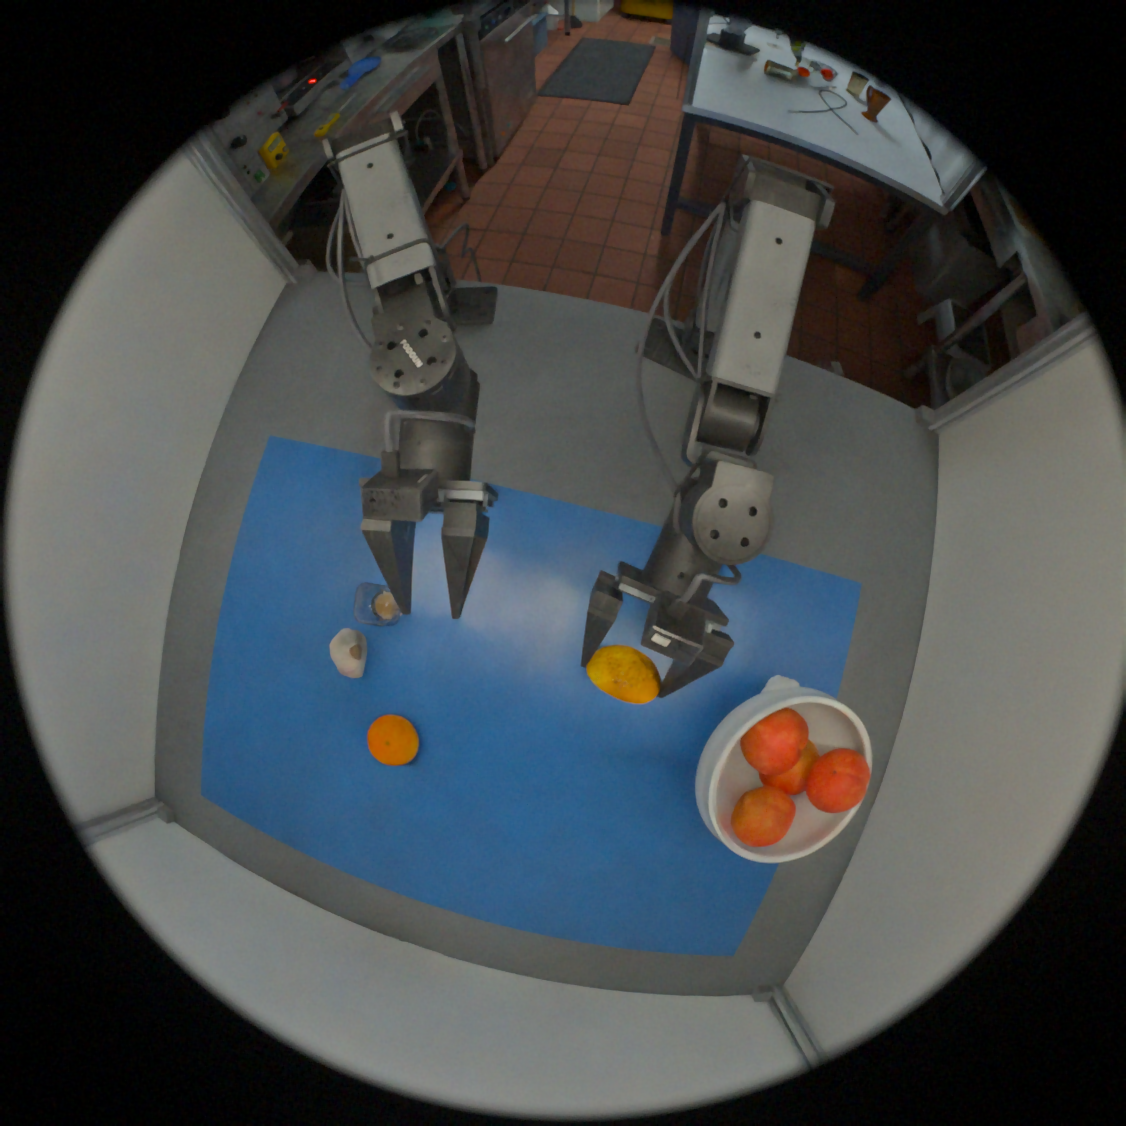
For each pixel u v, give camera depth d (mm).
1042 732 360
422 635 702
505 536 718
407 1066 342
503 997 558
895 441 736
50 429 359
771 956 630
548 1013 537
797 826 577
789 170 305
